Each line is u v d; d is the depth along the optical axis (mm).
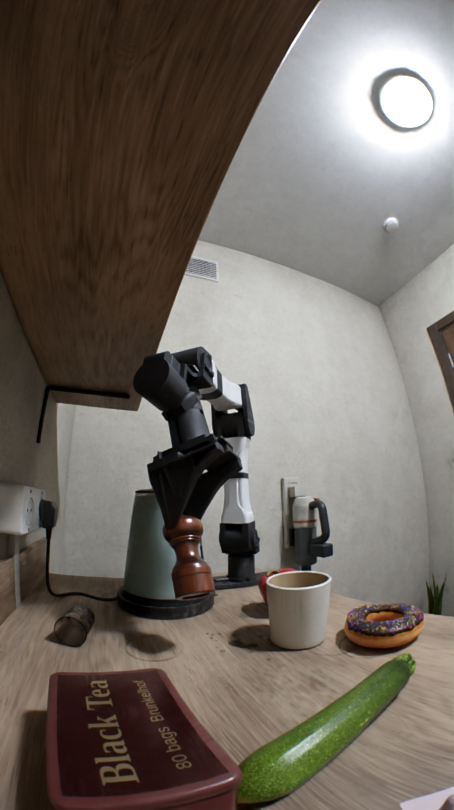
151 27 63
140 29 63
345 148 904
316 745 65
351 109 701
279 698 150
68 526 816
